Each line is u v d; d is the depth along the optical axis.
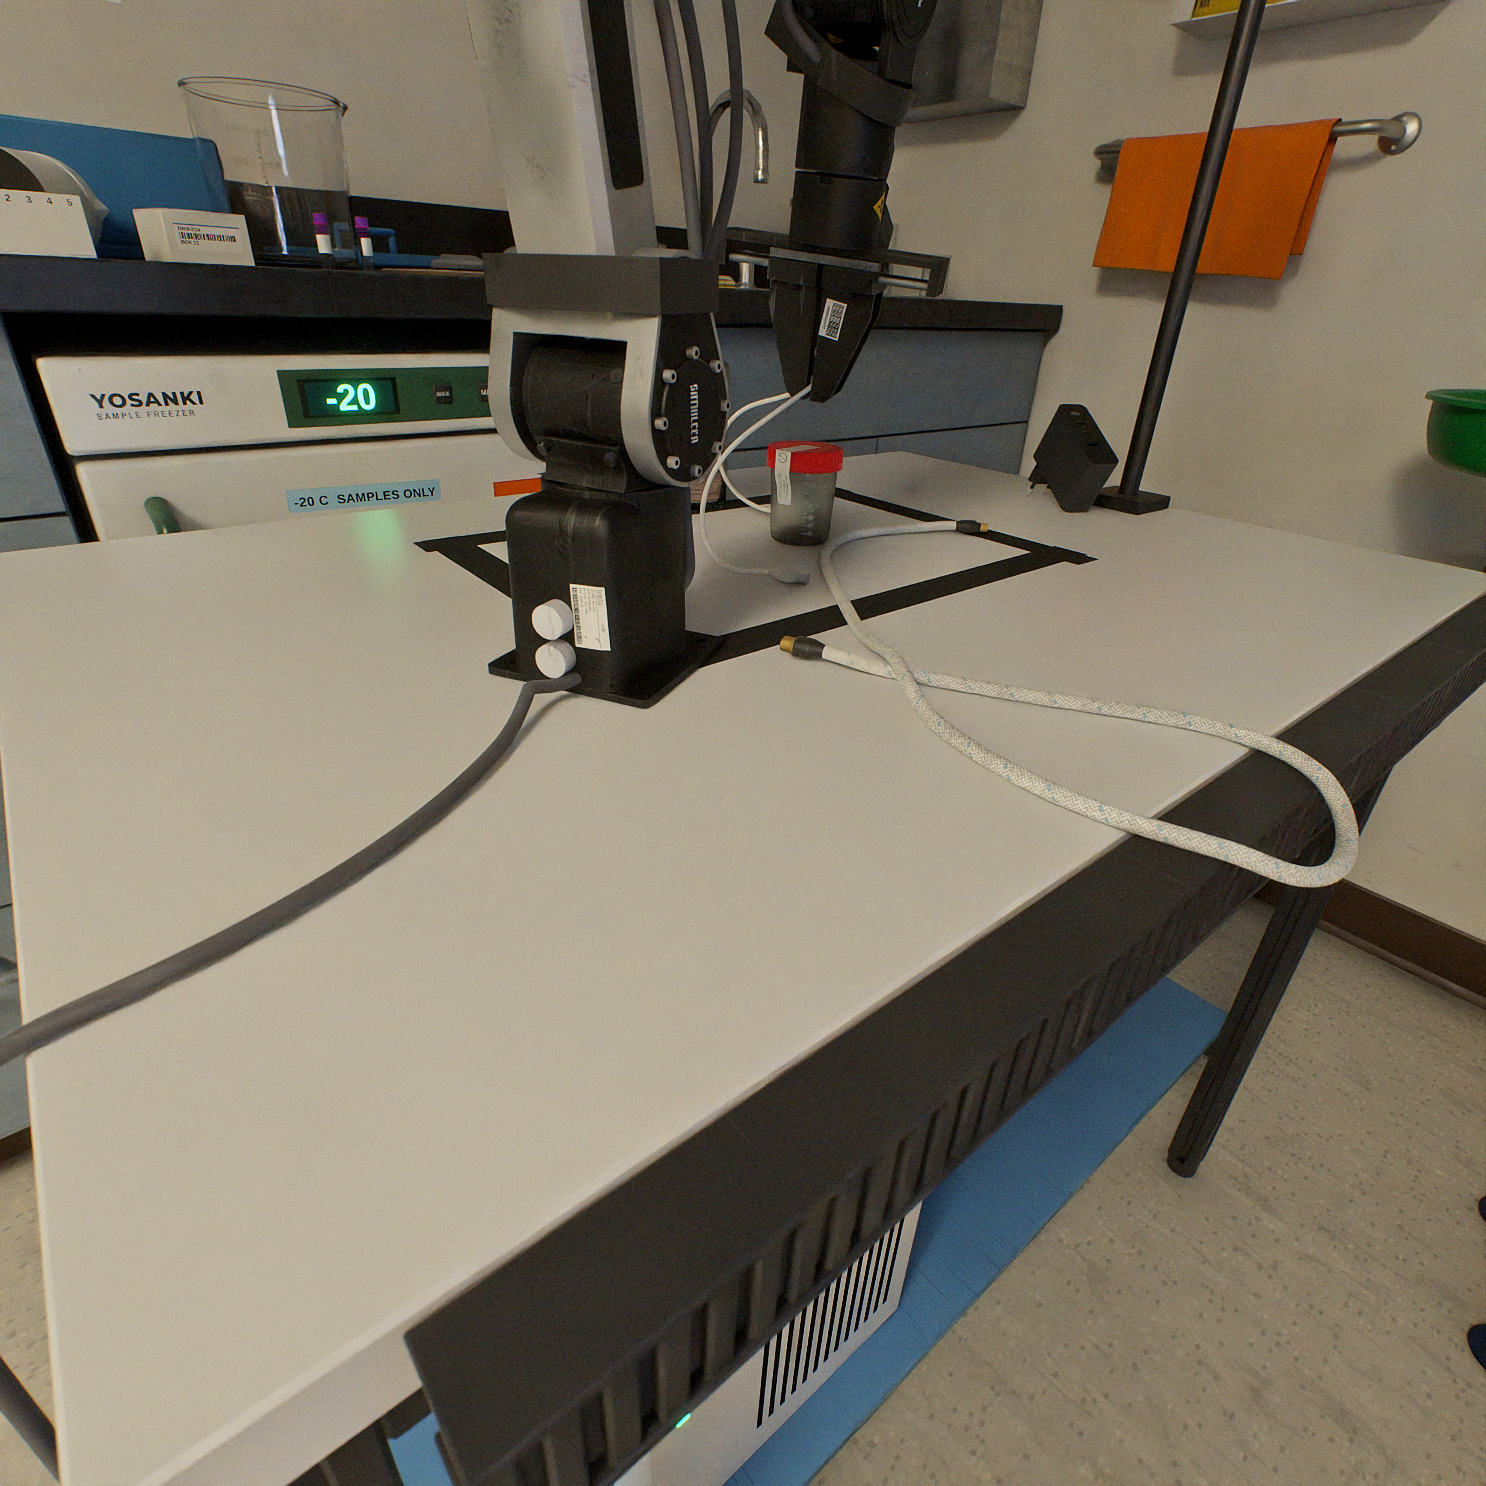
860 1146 0.192
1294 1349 0.826
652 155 1.523
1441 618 0.548
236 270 0.686
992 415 1.460
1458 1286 0.887
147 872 0.264
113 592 0.486
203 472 0.743
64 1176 0.175
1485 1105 1.094
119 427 0.693
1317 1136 1.042
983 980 0.241
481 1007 0.221
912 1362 0.601
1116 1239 0.916
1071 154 1.362
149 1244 0.164
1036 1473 0.730
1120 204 1.252
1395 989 1.277
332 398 0.784
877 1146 0.193
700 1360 0.184
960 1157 0.235
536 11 0.277
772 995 0.229
